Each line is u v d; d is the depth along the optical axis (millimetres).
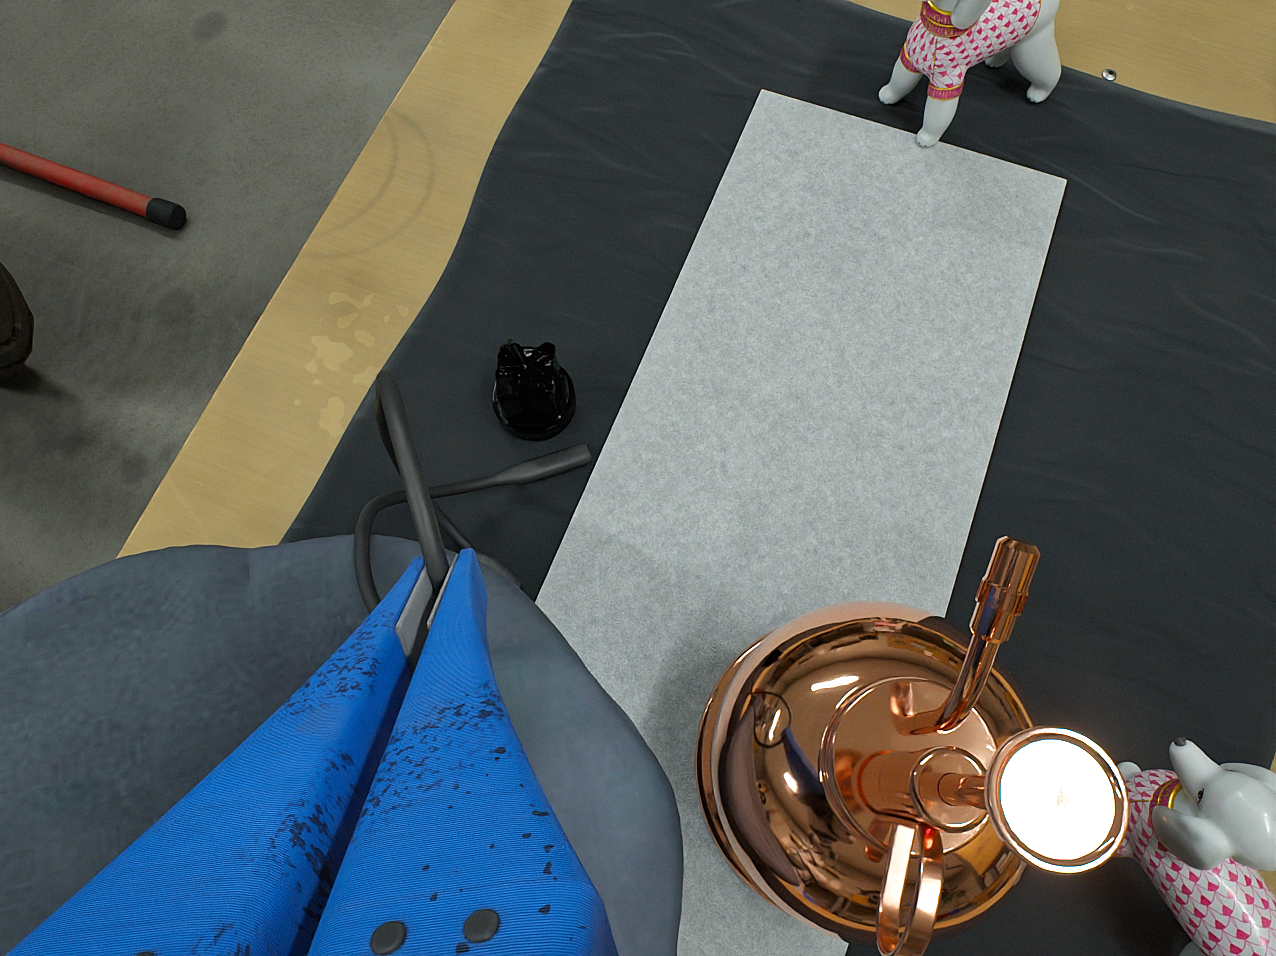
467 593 183
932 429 382
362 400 398
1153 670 348
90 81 1198
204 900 113
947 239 415
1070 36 460
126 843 242
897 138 435
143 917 112
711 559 366
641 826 266
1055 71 423
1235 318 398
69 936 111
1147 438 381
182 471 391
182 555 283
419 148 447
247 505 384
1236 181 425
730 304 406
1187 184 425
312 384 404
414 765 132
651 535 370
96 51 1216
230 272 1084
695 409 389
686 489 376
